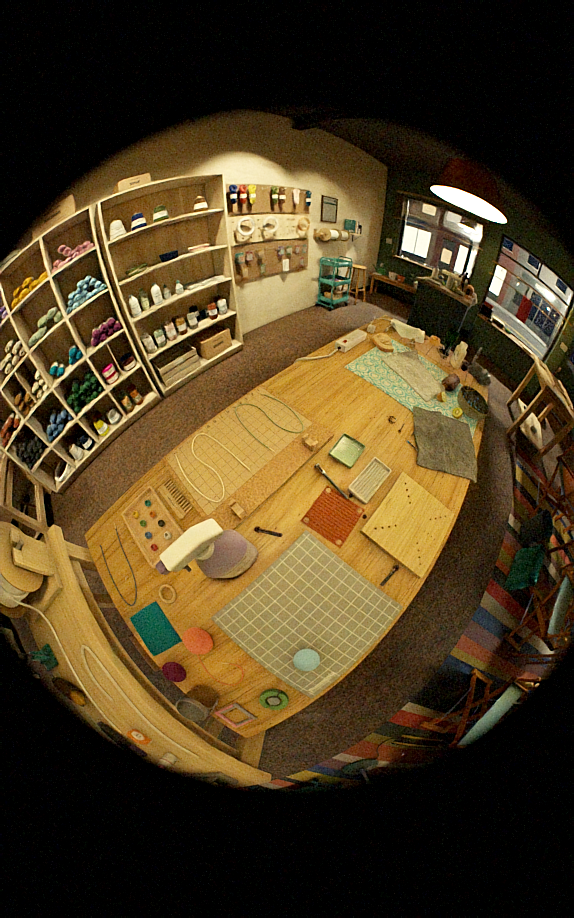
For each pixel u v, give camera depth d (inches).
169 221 28.69
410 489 20.45
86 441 50.23
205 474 21.63
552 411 76.02
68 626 7.31
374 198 65.57
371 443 24.42
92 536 17.31
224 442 23.72
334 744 13.59
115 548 17.08
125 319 46.22
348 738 14.70
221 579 16.72
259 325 94.10
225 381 73.03
